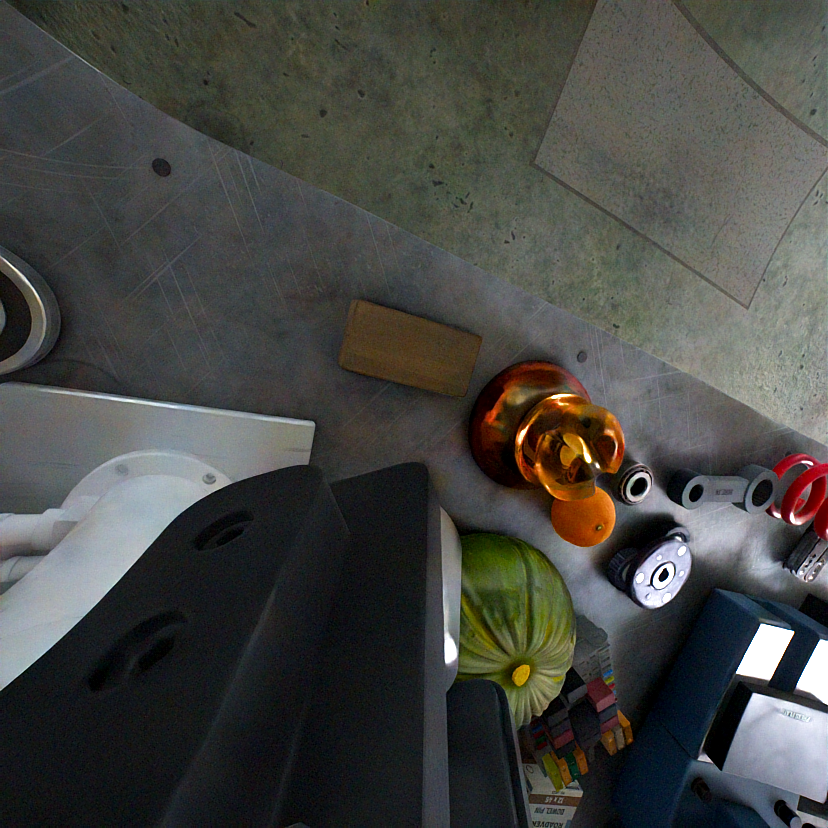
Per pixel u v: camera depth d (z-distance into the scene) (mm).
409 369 329
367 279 333
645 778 574
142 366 300
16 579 273
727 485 493
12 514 270
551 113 1200
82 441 291
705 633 556
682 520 511
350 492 53
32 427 280
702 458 496
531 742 464
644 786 573
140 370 301
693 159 1376
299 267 316
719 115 1364
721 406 485
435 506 50
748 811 575
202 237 292
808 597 636
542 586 346
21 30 253
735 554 563
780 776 554
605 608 508
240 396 326
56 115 259
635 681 564
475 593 329
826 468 507
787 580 615
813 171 1532
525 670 333
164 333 300
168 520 254
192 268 295
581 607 495
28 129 258
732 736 521
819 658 558
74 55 257
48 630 165
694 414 474
